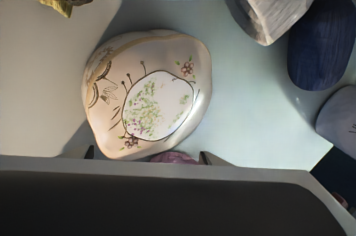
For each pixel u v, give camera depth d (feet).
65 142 0.816
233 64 1.001
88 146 0.438
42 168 0.240
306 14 0.934
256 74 1.094
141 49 0.649
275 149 1.500
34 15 0.607
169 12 0.768
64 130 0.793
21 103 0.692
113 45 0.666
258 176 0.263
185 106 0.790
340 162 4.434
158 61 0.677
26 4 0.589
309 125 1.558
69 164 0.251
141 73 0.667
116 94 0.665
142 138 0.773
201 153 0.458
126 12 0.707
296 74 1.045
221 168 0.271
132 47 0.640
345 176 4.321
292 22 0.783
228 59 0.975
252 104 1.184
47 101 0.724
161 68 0.688
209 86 0.826
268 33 0.746
